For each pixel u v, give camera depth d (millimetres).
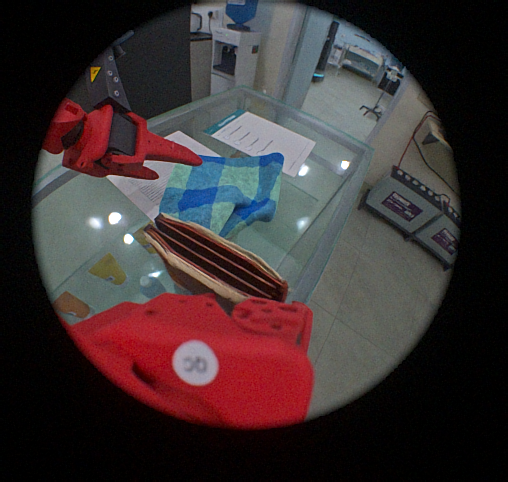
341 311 1161
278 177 267
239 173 318
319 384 901
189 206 244
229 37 1390
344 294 1233
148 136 152
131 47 830
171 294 58
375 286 1295
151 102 1169
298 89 2202
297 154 383
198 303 53
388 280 1338
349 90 4057
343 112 3105
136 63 920
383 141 1519
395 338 1082
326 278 1284
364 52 4594
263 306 55
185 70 1314
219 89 1787
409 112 1258
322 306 1166
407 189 1349
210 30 1702
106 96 121
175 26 1004
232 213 254
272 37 1512
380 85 4721
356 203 1778
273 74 1736
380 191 1502
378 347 1044
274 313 50
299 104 2637
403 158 1490
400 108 1285
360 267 1372
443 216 1255
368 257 1435
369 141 1588
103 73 115
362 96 3987
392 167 1445
